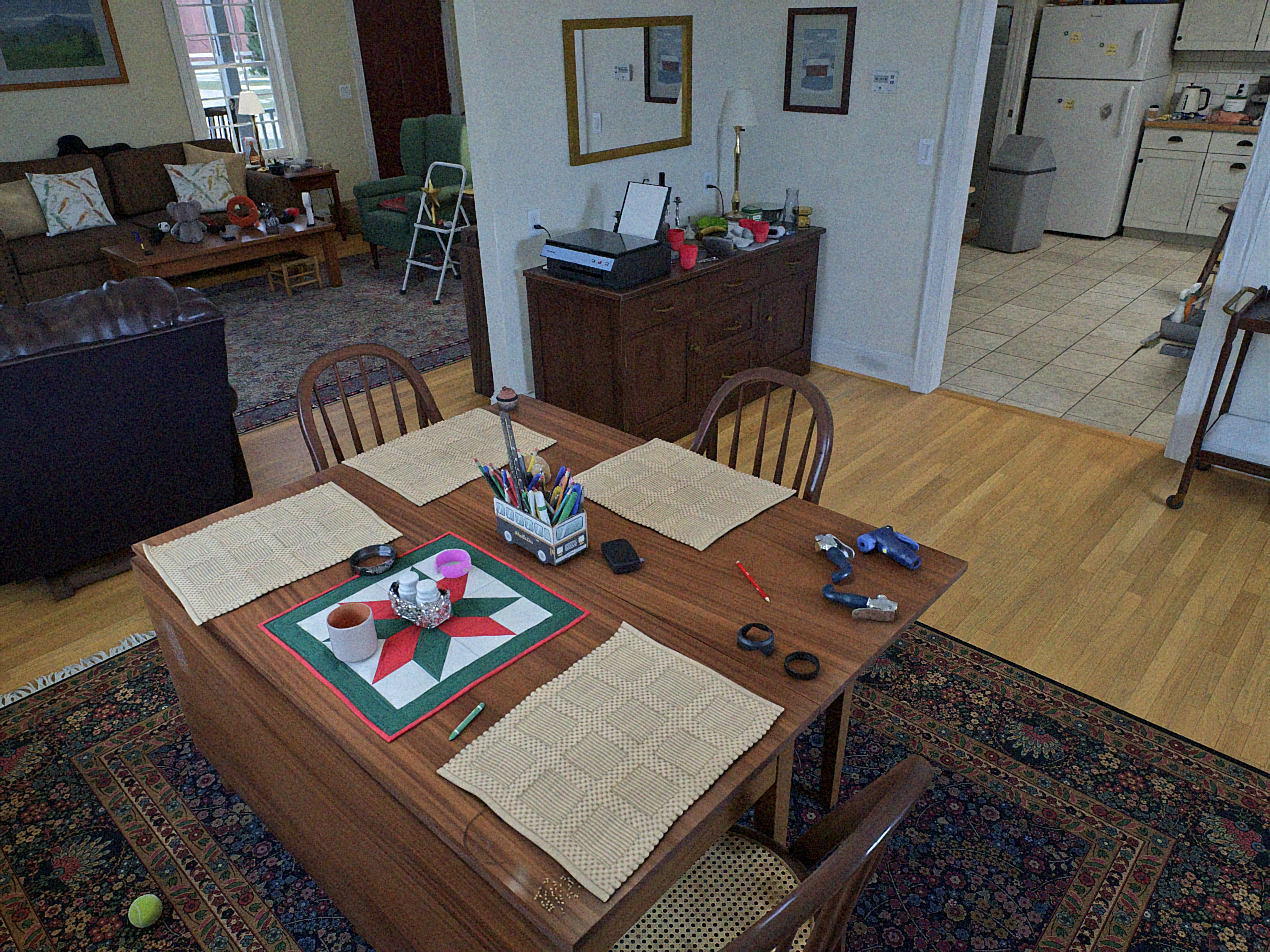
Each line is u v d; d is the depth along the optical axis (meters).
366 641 1.576
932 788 2.240
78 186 6.188
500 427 2.473
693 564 1.851
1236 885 1.978
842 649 1.597
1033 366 4.812
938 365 4.492
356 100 8.144
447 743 1.412
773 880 1.502
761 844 1.563
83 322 2.724
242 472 3.387
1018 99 7.235
